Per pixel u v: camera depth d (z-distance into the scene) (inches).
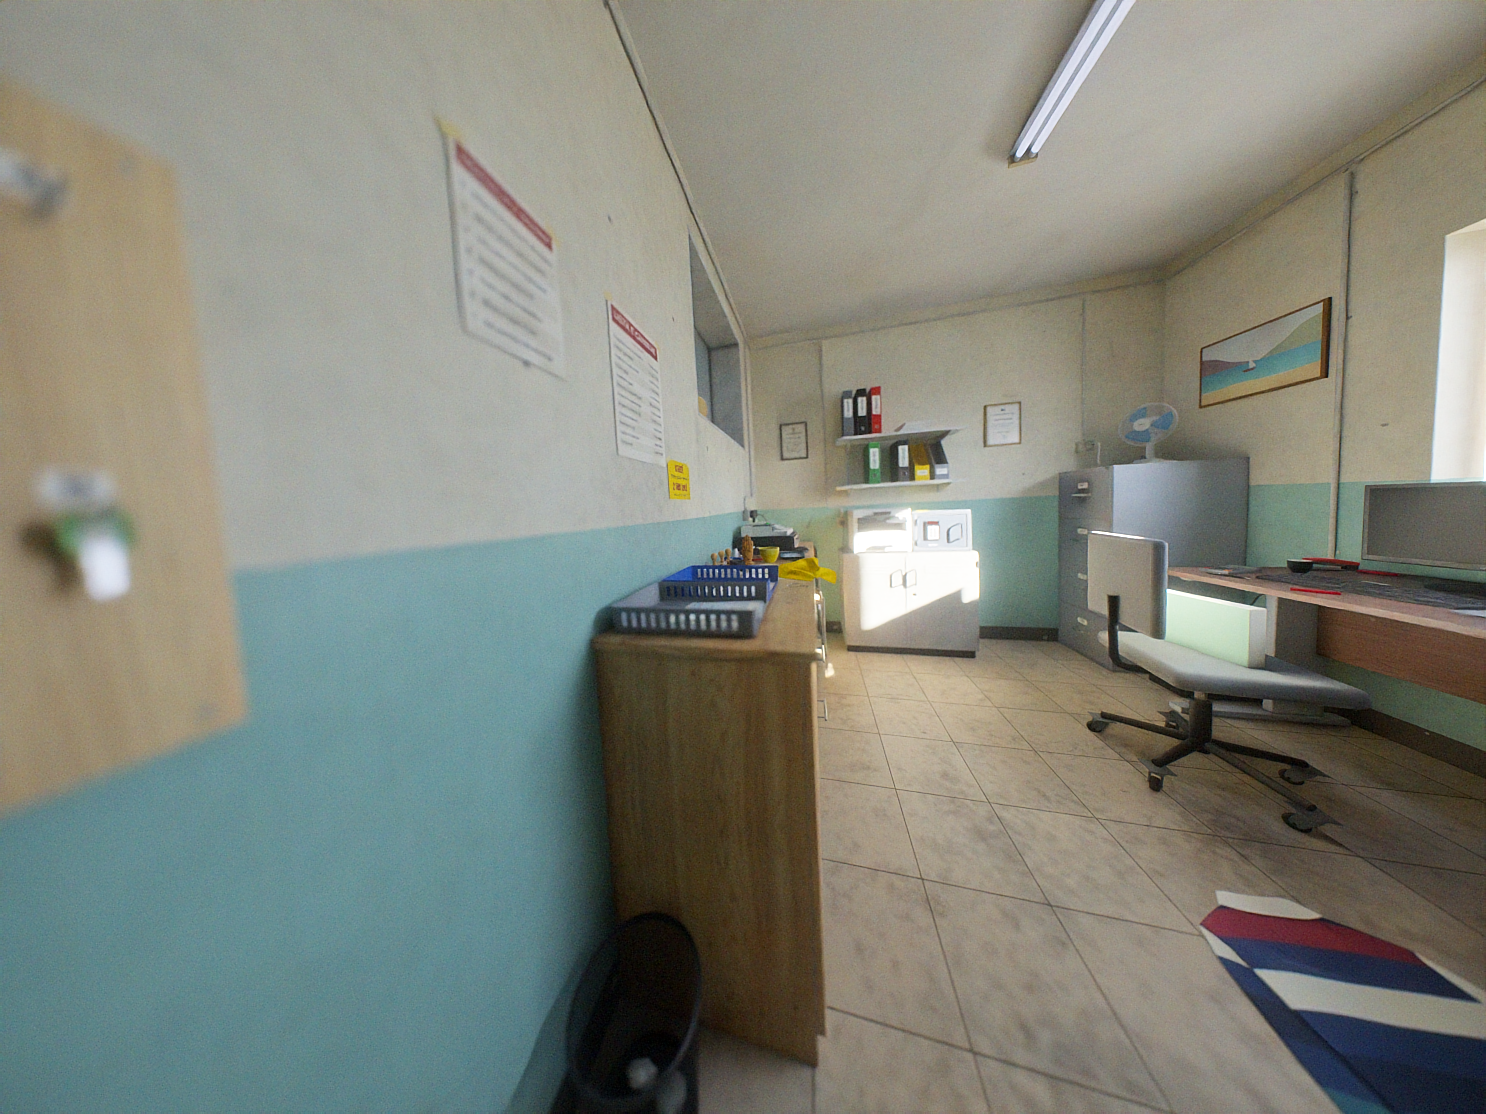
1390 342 55.39
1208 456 81.29
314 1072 12.79
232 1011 11.09
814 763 25.45
